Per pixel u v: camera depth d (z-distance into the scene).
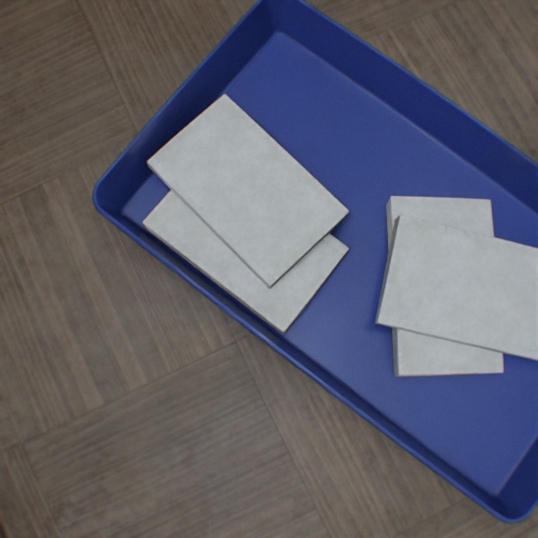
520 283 0.624
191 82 0.646
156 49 0.717
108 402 0.644
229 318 0.660
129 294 0.665
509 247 0.630
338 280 0.663
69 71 0.712
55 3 0.730
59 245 0.674
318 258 0.649
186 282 0.667
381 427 0.578
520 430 0.635
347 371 0.646
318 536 0.620
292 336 0.652
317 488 0.629
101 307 0.662
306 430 0.640
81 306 0.662
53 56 0.716
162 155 0.650
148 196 0.679
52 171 0.690
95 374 0.649
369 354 0.649
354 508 0.625
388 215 0.667
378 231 0.673
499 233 0.673
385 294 0.618
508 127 0.701
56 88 0.708
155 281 0.667
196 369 0.651
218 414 0.642
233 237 0.633
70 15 0.726
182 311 0.662
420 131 0.694
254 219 0.637
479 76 0.713
